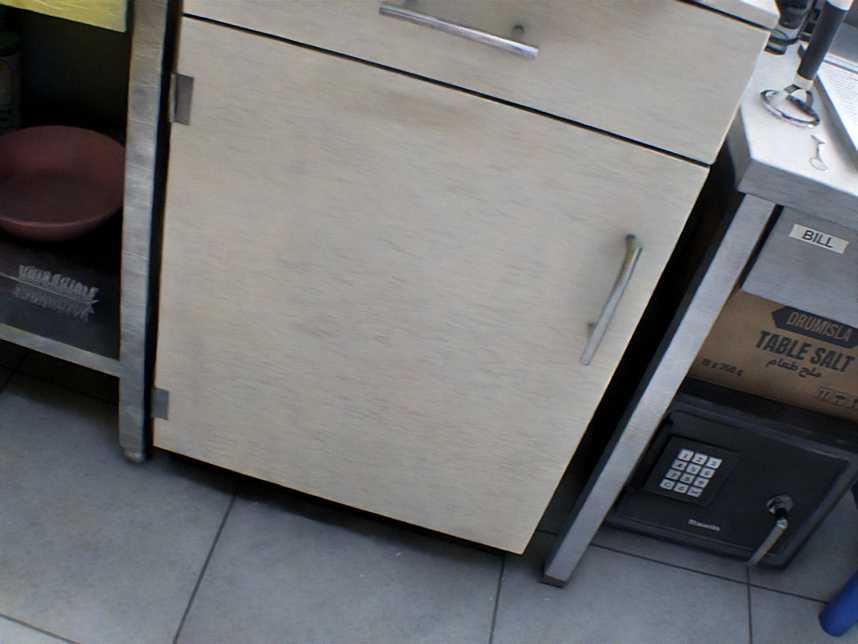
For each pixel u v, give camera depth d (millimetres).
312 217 1008
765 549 1375
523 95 879
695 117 860
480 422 1150
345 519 1376
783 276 983
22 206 1418
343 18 862
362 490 1267
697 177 898
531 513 1237
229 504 1349
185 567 1255
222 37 894
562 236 968
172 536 1286
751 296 1212
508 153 920
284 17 871
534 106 884
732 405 1288
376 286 1050
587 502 1239
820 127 973
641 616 1357
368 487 1261
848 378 1272
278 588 1265
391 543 1363
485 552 1384
